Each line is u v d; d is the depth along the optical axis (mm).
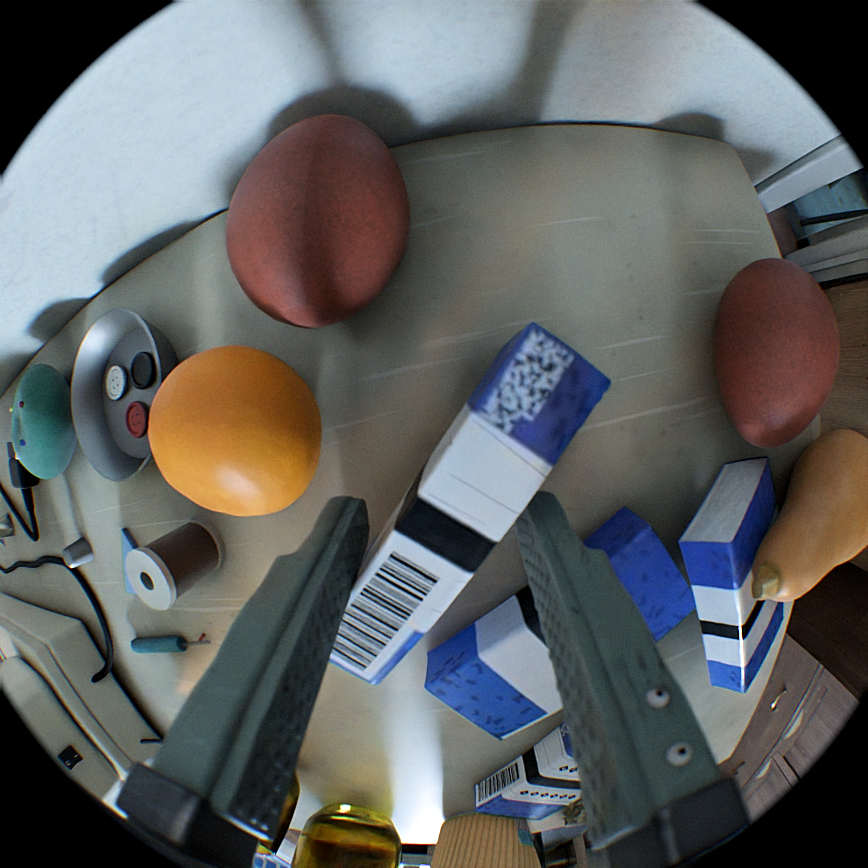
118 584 161
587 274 129
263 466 94
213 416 85
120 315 121
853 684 246
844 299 519
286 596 65
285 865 751
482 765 161
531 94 102
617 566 117
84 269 115
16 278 76
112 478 127
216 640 159
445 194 128
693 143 115
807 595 688
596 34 61
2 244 50
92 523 157
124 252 125
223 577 153
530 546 93
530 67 85
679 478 136
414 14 55
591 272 129
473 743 159
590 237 127
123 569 159
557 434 83
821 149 71
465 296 133
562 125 120
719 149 113
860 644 332
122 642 169
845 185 616
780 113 65
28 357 148
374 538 145
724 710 152
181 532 132
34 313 113
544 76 90
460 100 105
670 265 126
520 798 136
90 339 123
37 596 180
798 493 96
